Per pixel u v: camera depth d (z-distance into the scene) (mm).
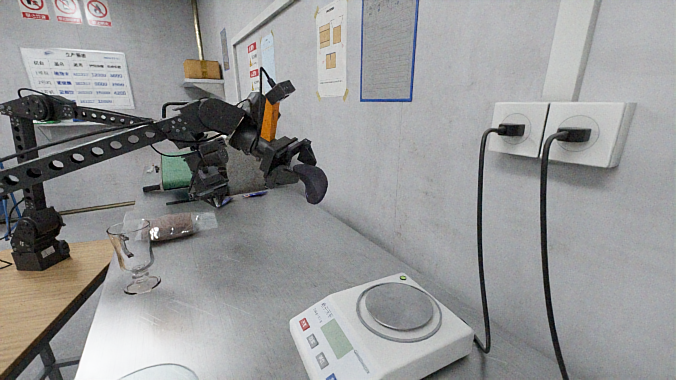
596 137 383
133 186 3463
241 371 445
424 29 646
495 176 557
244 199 1231
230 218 1030
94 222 2972
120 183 3388
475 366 454
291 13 1216
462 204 631
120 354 474
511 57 498
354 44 875
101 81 3069
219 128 549
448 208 666
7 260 995
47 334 703
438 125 654
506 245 559
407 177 767
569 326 486
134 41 3131
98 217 3101
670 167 359
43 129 2935
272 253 792
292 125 1400
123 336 511
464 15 560
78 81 2976
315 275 691
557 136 366
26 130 831
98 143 461
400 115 753
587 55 407
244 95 2098
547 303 378
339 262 748
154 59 3260
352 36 877
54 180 3078
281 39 1351
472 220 616
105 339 504
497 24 510
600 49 398
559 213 473
